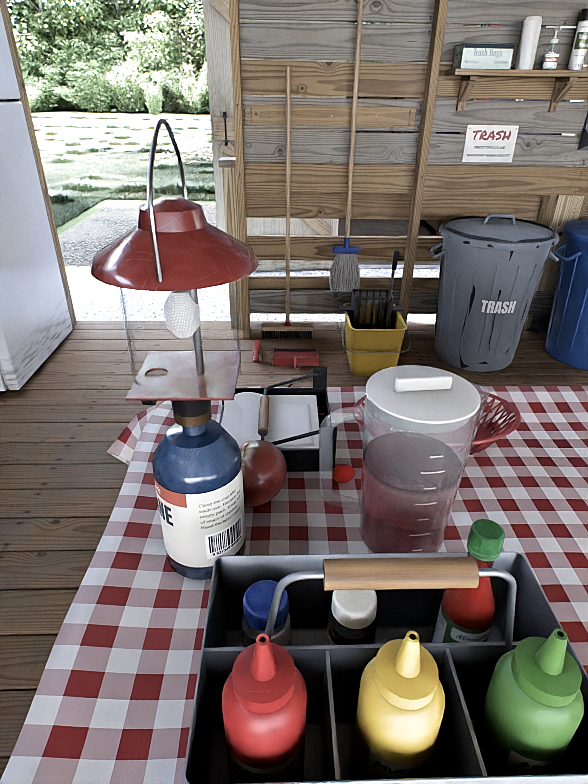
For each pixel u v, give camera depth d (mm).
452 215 2933
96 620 544
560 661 344
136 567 610
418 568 367
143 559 622
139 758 443
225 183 2725
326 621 545
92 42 32558
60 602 1446
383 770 368
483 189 2736
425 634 548
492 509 719
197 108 32217
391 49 2412
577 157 2673
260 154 2616
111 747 447
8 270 2283
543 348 2969
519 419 831
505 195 2888
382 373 599
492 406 946
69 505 1783
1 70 2237
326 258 3032
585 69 2479
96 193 7098
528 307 2572
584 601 590
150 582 596
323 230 4031
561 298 2706
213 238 437
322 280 3098
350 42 2393
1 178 2231
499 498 739
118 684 493
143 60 30983
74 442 2102
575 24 2389
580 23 2319
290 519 695
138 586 589
